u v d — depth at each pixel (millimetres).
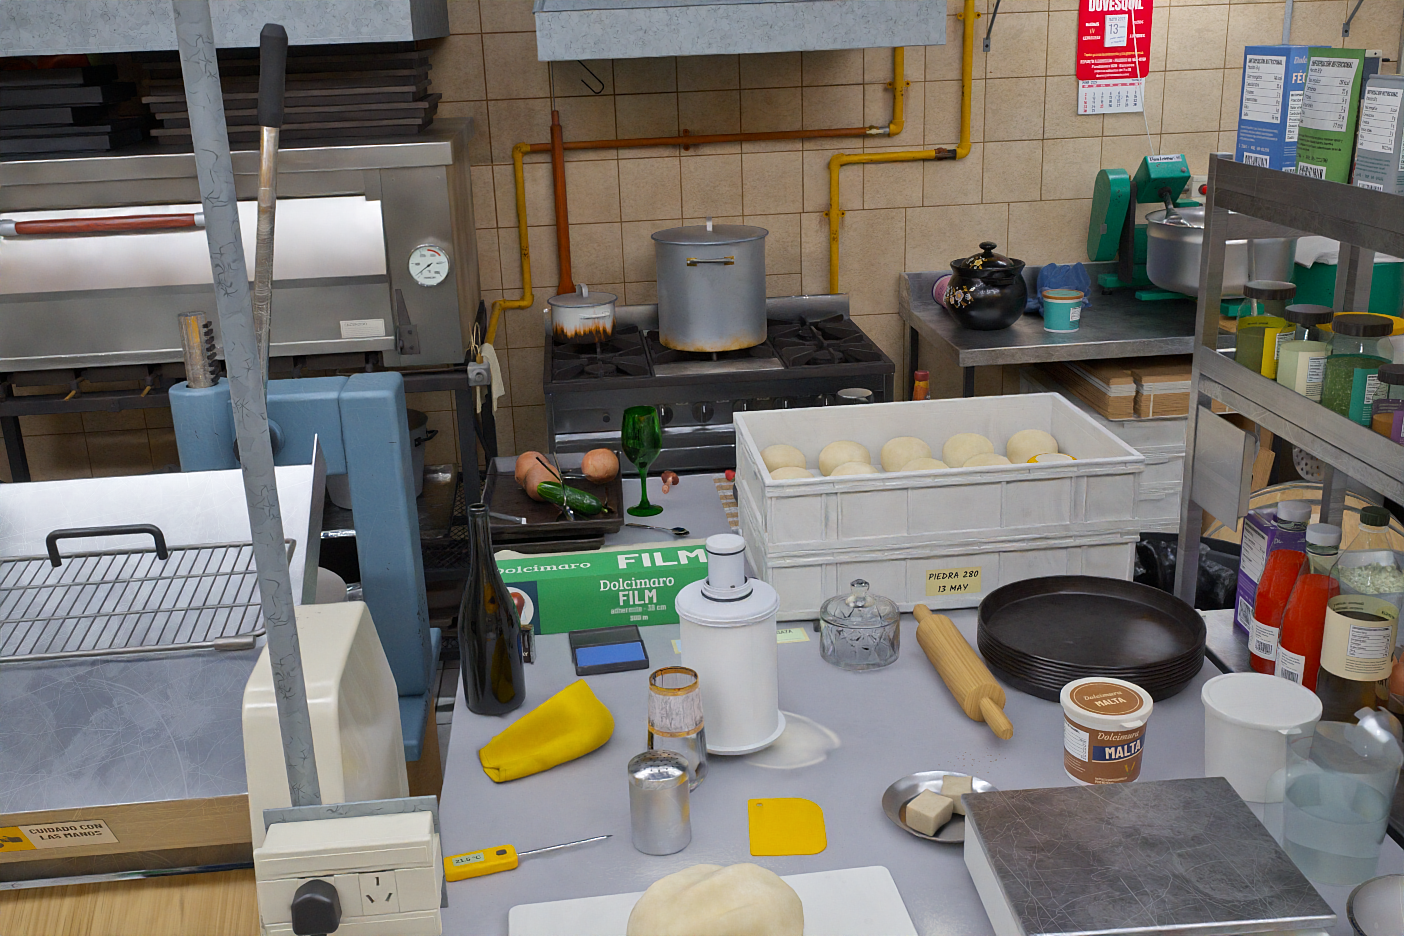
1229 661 1998
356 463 2076
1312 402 1707
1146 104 4444
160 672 1397
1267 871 1348
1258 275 3930
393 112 3486
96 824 1332
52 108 3266
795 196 4429
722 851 1582
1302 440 1737
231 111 3436
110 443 4469
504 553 2439
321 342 3360
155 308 3307
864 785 1706
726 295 3830
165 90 3416
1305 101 1723
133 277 3261
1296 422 1749
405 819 1027
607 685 1988
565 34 3201
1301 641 1828
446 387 3387
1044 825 1437
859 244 4499
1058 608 2079
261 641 1624
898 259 4527
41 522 1726
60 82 3250
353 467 2077
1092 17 4332
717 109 4320
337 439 2072
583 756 1798
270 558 968
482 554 1860
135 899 1420
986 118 4409
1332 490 2096
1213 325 1994
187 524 1729
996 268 3993
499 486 2764
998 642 1929
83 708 1370
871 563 2148
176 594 1663
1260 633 1934
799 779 1725
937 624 2007
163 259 3263
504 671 1890
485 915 1485
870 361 3827
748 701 1738
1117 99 4420
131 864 1442
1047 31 4344
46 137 3300
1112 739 1645
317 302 3339
